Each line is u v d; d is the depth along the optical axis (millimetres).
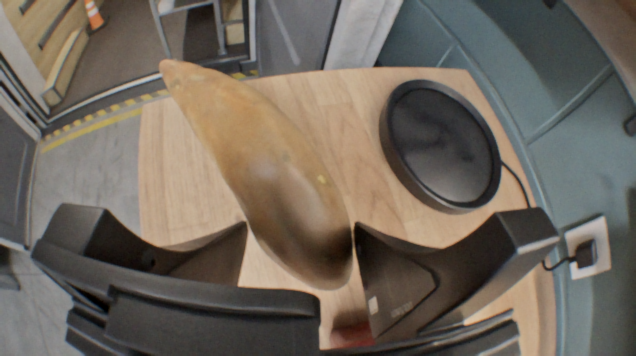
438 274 57
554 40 173
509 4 221
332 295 199
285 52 627
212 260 89
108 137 1109
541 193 267
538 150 262
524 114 275
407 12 462
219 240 97
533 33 205
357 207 234
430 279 59
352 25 321
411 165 243
